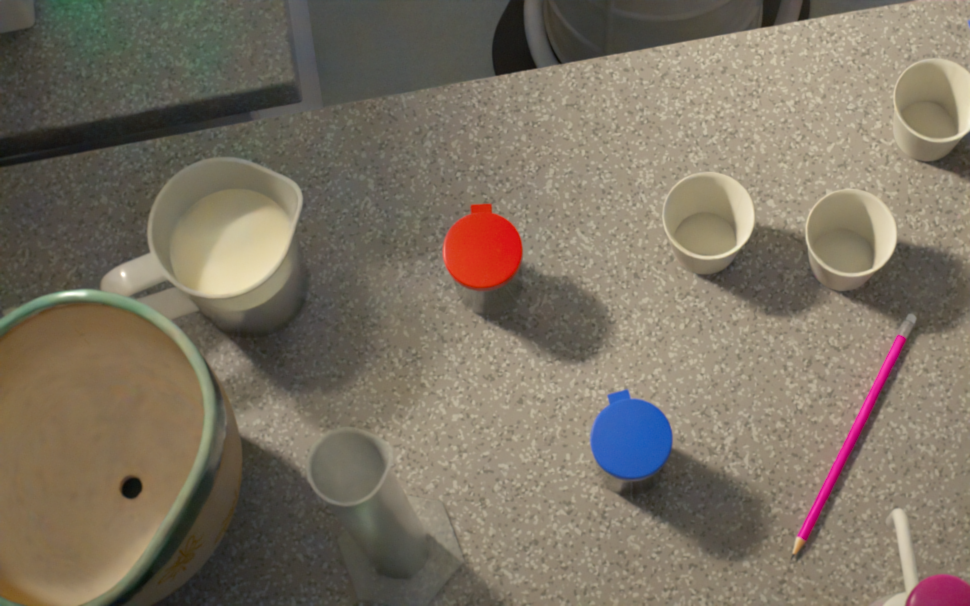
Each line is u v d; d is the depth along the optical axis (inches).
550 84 55.81
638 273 53.85
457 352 53.07
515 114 55.49
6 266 53.92
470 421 52.40
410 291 53.68
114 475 50.73
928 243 54.12
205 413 44.76
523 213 54.46
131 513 50.37
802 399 52.59
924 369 52.87
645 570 50.99
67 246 54.13
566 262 53.96
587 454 52.08
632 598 50.73
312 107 81.32
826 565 51.01
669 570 50.98
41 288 53.70
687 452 52.10
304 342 53.17
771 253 54.04
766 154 55.06
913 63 56.02
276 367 52.92
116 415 51.24
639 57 56.09
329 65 94.86
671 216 52.97
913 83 54.27
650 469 48.86
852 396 52.61
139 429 51.15
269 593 50.76
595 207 54.52
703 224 54.22
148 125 56.57
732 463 51.99
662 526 51.40
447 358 53.02
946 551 51.11
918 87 54.64
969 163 54.95
